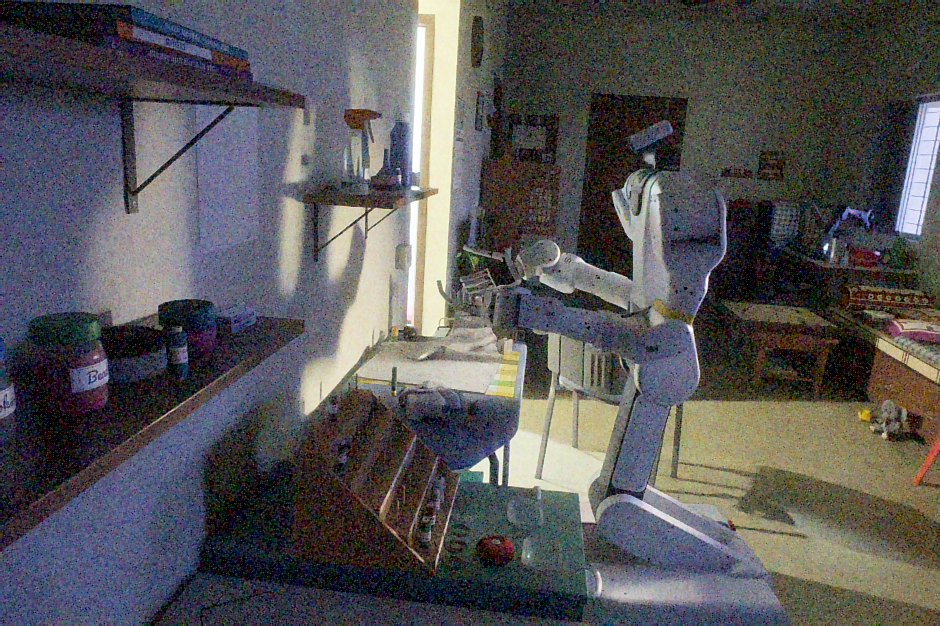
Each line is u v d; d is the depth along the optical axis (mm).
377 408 1305
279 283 1324
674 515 1891
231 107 776
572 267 1908
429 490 1227
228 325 824
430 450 1316
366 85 1820
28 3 497
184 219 950
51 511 444
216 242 1048
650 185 1511
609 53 6902
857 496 2976
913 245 5159
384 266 2215
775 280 5954
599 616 1622
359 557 1033
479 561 1067
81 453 497
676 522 1746
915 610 2201
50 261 693
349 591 1051
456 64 3443
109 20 489
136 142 822
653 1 6068
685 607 1604
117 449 513
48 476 461
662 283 1614
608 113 7035
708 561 1751
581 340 1509
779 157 6925
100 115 751
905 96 5441
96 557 809
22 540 683
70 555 760
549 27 6913
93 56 448
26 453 492
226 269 1093
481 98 4689
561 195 7295
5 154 621
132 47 517
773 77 6765
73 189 718
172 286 934
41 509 434
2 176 620
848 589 2299
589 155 7160
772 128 6879
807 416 3925
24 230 653
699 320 6210
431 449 1414
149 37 531
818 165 6907
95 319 566
